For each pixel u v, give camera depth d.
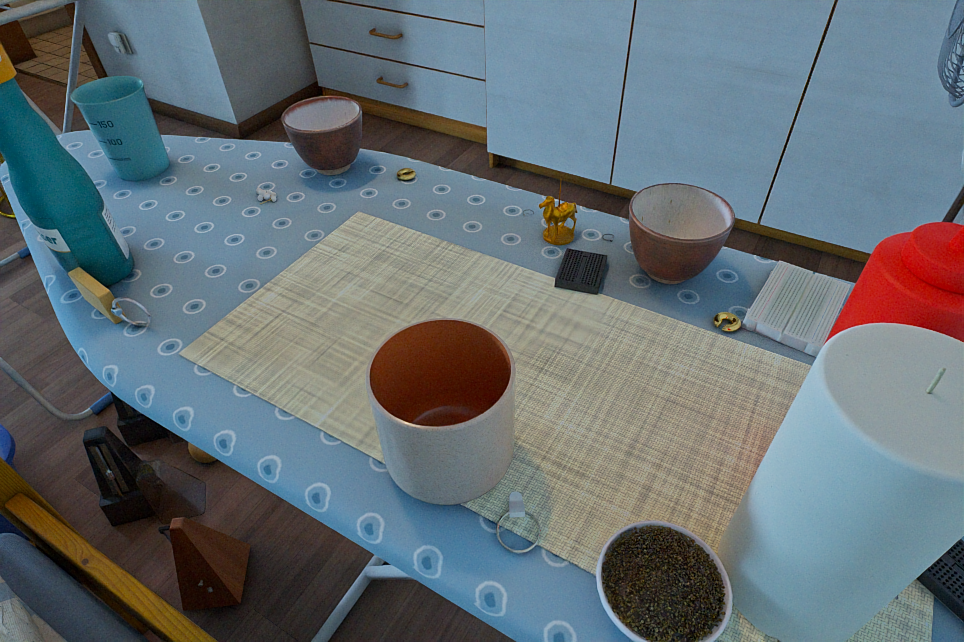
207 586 1.134
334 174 0.626
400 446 0.313
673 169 1.940
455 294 0.486
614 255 0.520
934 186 1.593
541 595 0.317
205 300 0.491
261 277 0.511
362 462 0.378
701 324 0.457
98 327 0.472
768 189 1.823
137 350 0.453
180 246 0.545
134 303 0.451
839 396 0.212
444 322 0.351
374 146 2.488
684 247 0.439
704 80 1.724
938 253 0.242
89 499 1.354
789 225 1.859
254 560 1.243
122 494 1.275
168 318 0.477
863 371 0.220
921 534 0.211
